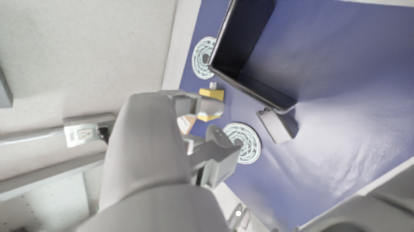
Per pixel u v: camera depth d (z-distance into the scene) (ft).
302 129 0.747
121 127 0.206
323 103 0.671
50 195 1.382
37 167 1.242
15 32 0.774
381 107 0.553
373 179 0.599
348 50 0.590
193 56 1.178
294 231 0.184
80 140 1.232
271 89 0.754
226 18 0.567
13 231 1.316
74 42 0.958
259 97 0.527
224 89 1.048
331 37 0.618
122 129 0.203
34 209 1.347
